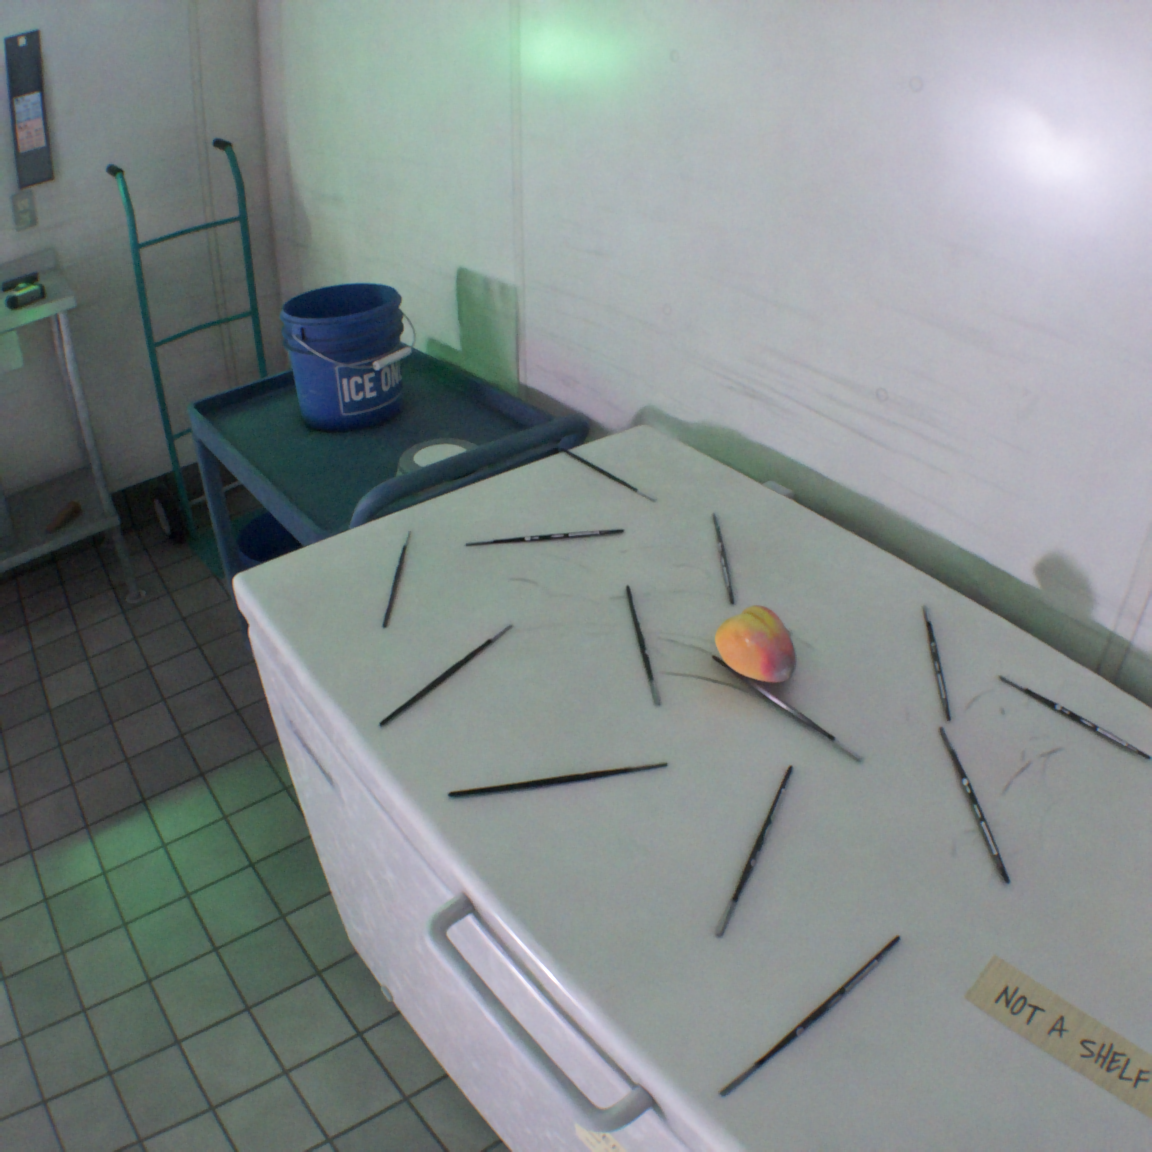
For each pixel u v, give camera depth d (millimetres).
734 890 658
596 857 687
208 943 1498
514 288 1658
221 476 2905
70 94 1957
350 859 1076
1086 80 695
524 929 630
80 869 1607
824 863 676
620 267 1397
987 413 970
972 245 897
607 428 1588
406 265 1971
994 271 888
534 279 1596
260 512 2810
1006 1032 531
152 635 2279
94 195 2168
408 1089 1285
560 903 649
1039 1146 449
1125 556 878
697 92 1119
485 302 1758
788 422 1239
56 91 1923
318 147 2140
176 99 2182
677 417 1427
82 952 1437
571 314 1548
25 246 2096
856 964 595
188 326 2580
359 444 1610
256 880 1636
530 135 1443
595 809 729
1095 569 917
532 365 1706
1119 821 686
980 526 1036
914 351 1022
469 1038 963
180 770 1872
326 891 1626
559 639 916
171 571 2539
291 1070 1294
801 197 1063
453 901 673
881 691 846
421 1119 1238
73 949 1439
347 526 1298
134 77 2059
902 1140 471
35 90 1874
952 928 614
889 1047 533
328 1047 1340
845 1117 491
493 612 953
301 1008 1402
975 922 616
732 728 808
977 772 751
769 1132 487
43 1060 1221
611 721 817
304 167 2255
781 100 1018
